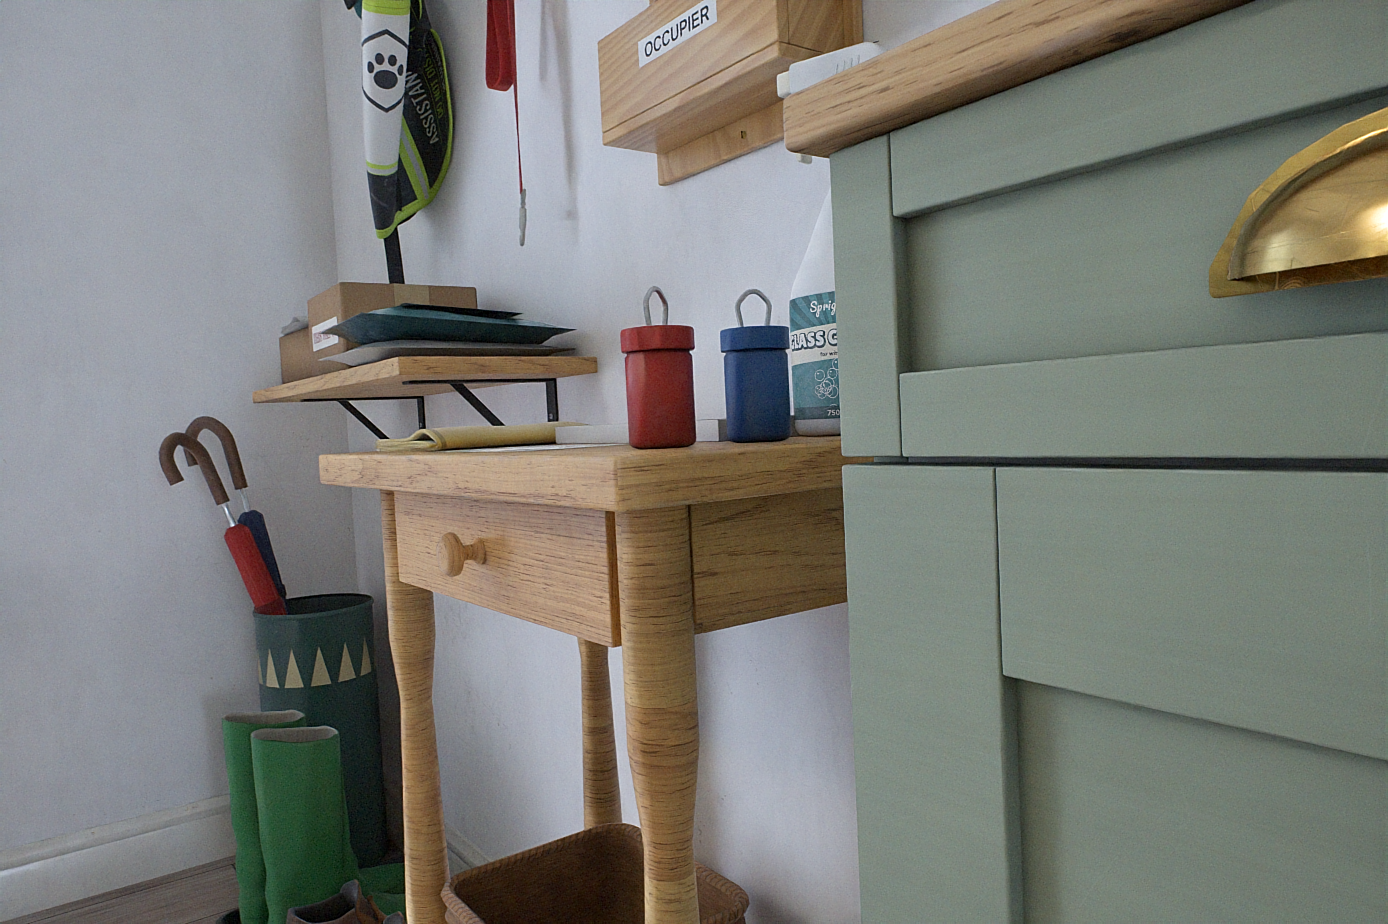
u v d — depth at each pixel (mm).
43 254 1687
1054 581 296
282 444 1928
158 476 1796
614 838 1016
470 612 1535
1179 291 267
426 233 1581
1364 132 220
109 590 1750
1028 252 304
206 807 1838
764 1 754
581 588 614
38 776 1687
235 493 1876
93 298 1732
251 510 1777
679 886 571
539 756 1365
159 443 1797
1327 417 232
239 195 1877
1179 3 245
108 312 1746
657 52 874
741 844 993
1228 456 252
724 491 529
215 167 1851
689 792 571
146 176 1781
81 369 1722
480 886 932
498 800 1494
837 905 880
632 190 1077
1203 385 256
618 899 1014
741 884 997
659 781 563
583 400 1198
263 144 1903
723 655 997
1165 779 279
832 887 884
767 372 595
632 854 1007
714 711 1016
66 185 1706
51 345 1695
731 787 1000
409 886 927
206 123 1841
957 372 320
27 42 1671
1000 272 313
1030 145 293
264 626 1712
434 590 826
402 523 881
